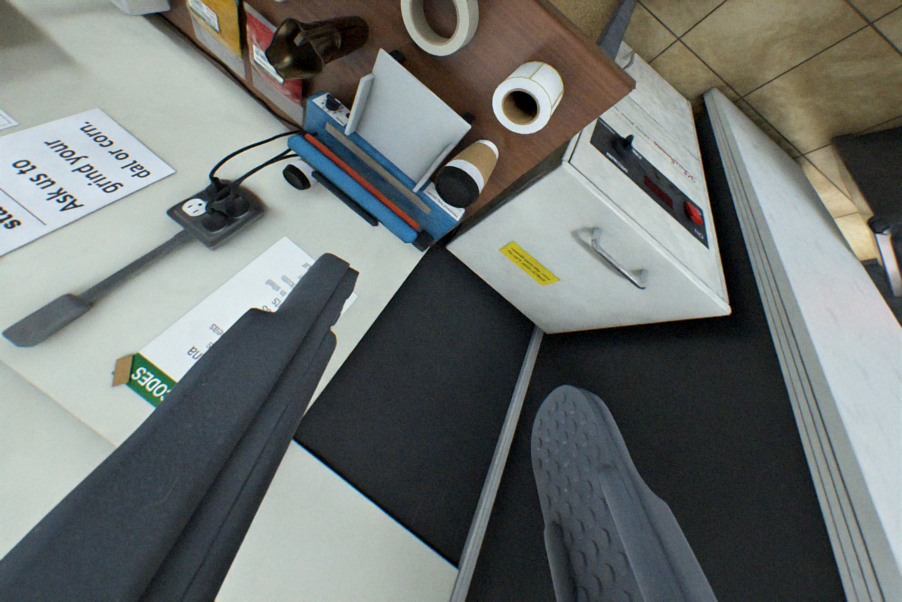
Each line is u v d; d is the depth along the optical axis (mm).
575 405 87
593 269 531
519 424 660
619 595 57
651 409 471
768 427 356
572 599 61
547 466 84
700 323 505
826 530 279
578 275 561
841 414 313
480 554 523
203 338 468
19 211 441
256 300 523
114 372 408
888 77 816
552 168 452
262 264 554
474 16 332
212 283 507
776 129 1000
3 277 405
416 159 486
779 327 405
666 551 57
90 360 405
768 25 866
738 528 321
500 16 329
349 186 470
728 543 319
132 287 459
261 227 585
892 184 723
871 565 246
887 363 456
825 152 974
